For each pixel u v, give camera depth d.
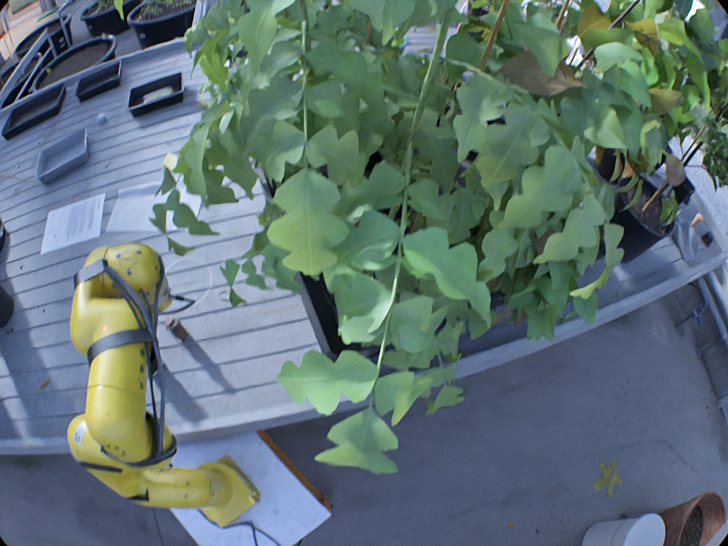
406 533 1.287
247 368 0.827
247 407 0.785
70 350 0.789
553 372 1.656
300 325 0.887
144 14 2.648
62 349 0.786
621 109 0.341
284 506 0.789
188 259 0.945
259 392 0.804
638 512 1.296
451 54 0.443
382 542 1.264
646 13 0.227
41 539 1.001
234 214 1.022
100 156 1.112
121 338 0.410
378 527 1.295
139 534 1.153
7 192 1.018
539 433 1.512
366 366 0.309
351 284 0.336
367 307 0.325
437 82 0.477
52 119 1.223
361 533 1.279
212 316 0.878
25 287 0.852
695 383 1.644
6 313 0.776
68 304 0.847
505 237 0.461
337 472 1.398
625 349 1.733
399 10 0.175
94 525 1.123
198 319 0.871
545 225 0.481
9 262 0.885
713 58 0.408
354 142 0.316
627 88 0.328
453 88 1.274
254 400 0.794
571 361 1.688
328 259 0.343
